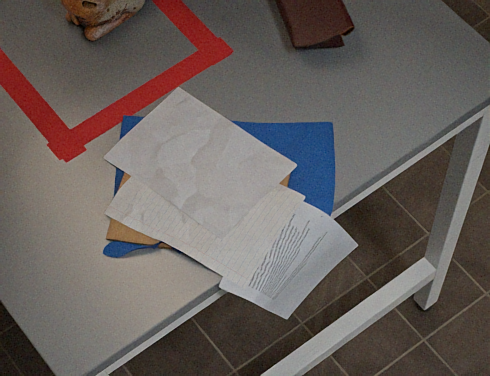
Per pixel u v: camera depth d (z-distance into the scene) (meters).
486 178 1.875
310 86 1.046
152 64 1.062
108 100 1.043
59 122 1.031
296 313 1.759
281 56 1.064
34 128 1.029
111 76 1.056
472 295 1.769
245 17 1.088
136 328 0.927
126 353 0.935
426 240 1.819
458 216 1.374
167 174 0.993
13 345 1.742
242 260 0.949
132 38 1.078
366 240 1.821
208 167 0.997
